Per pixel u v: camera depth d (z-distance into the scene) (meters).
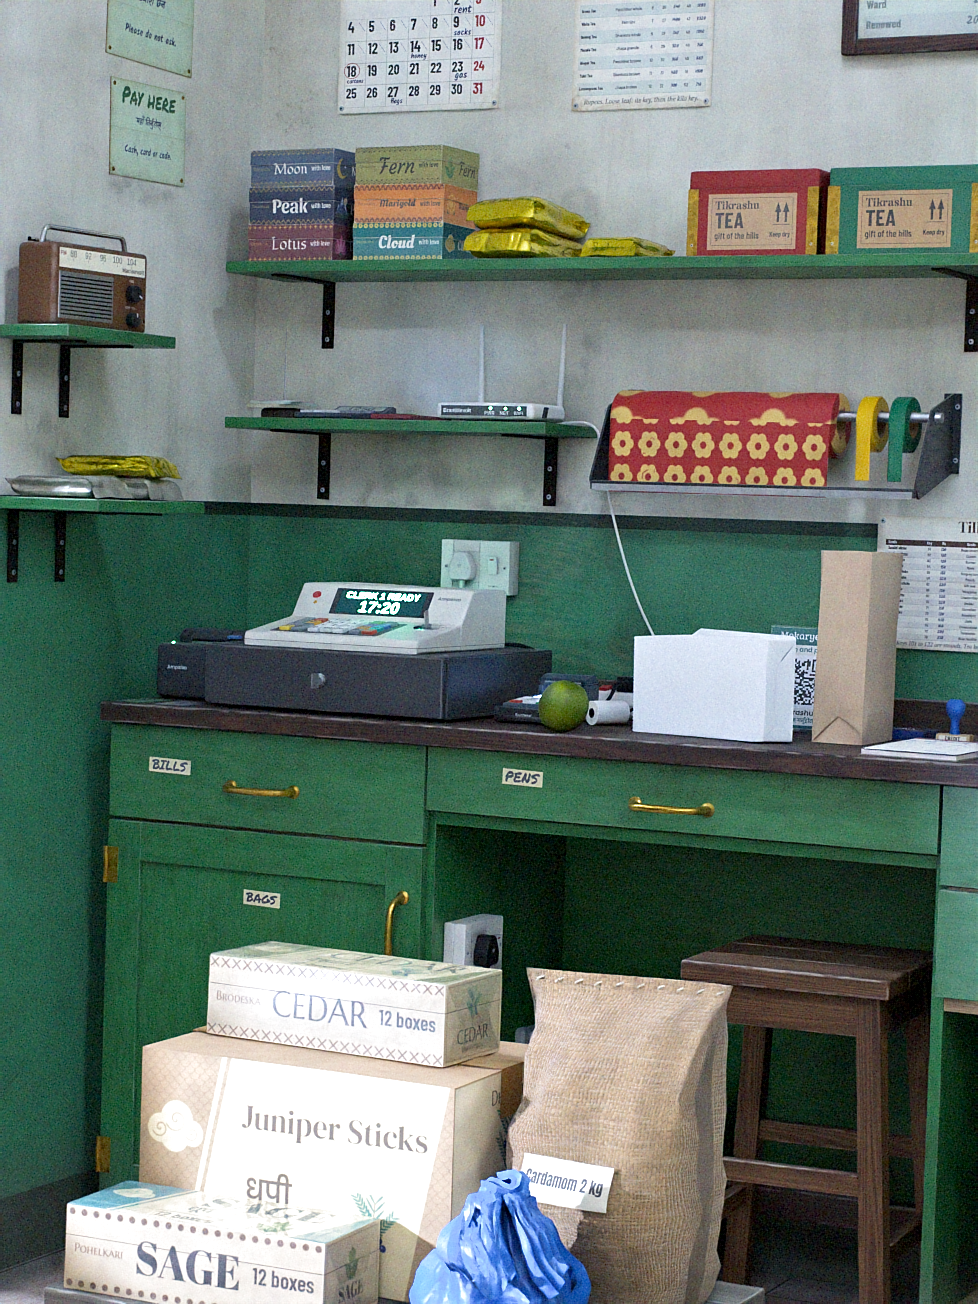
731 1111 4.495
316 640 4.303
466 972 2.930
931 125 4.315
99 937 4.545
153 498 4.275
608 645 4.582
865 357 4.373
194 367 4.703
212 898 4.379
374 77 4.741
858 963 4.010
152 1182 2.930
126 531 4.554
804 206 4.198
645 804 3.992
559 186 4.599
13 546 4.282
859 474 4.248
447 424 4.485
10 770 4.314
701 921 4.509
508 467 4.654
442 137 4.692
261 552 4.872
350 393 4.784
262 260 4.648
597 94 4.558
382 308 4.752
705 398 4.366
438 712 4.189
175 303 4.644
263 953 3.012
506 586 4.622
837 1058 4.413
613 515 4.540
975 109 4.283
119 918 4.448
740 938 4.215
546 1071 2.808
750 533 4.466
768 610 4.456
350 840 4.271
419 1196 2.794
